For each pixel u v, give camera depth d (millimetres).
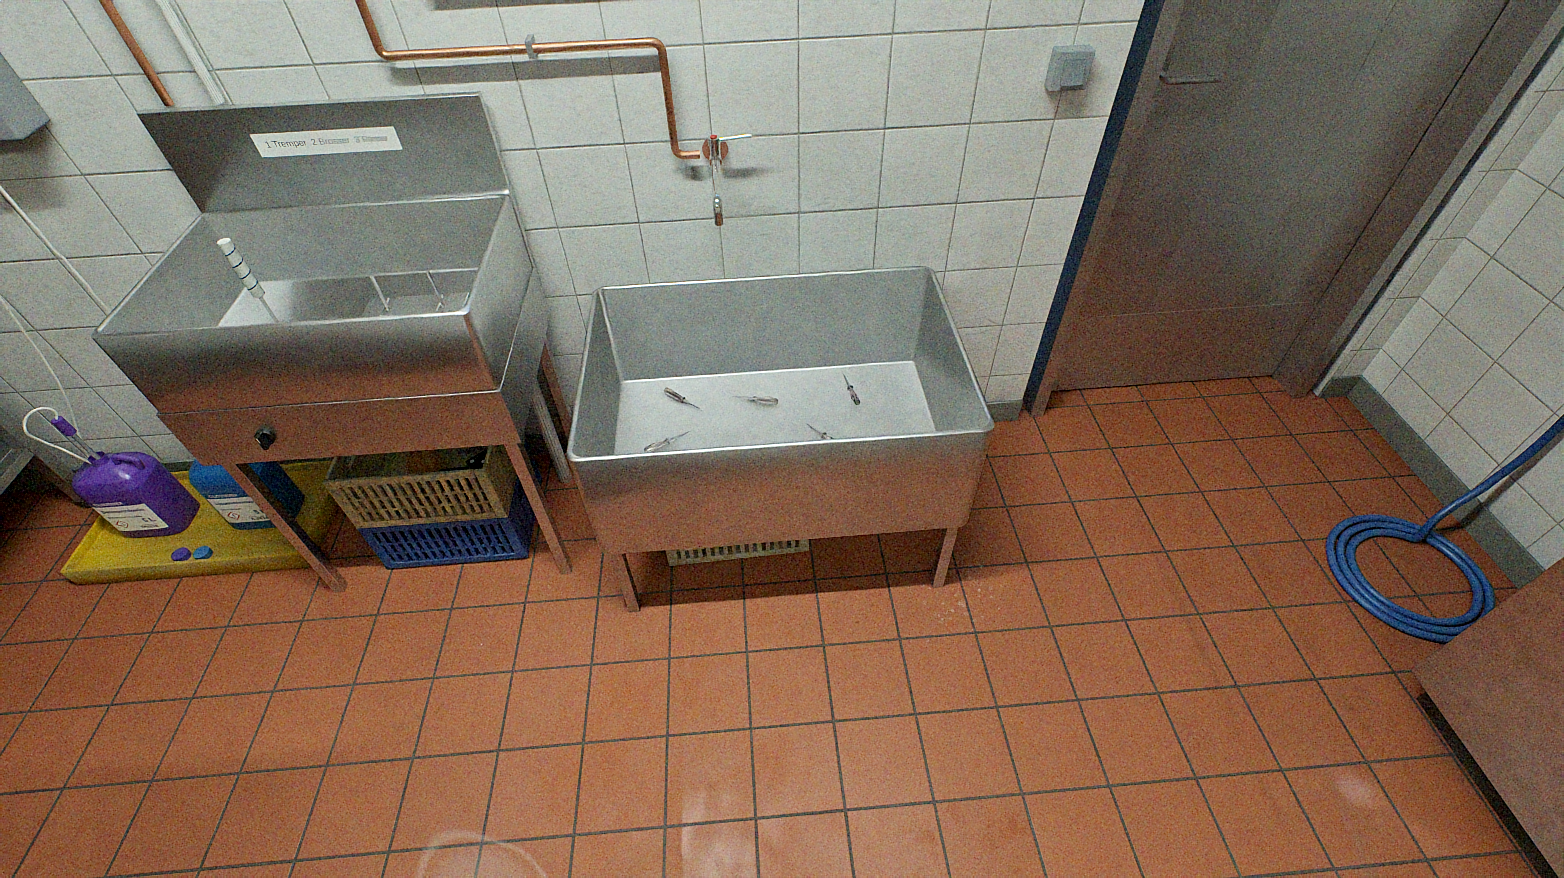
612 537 1680
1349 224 2103
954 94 1635
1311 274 2225
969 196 1822
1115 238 2075
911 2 1492
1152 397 2485
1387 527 2080
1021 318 2121
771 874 1532
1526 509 1925
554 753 1714
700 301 1949
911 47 1555
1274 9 1660
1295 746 1685
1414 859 1523
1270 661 1828
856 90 1612
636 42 1471
